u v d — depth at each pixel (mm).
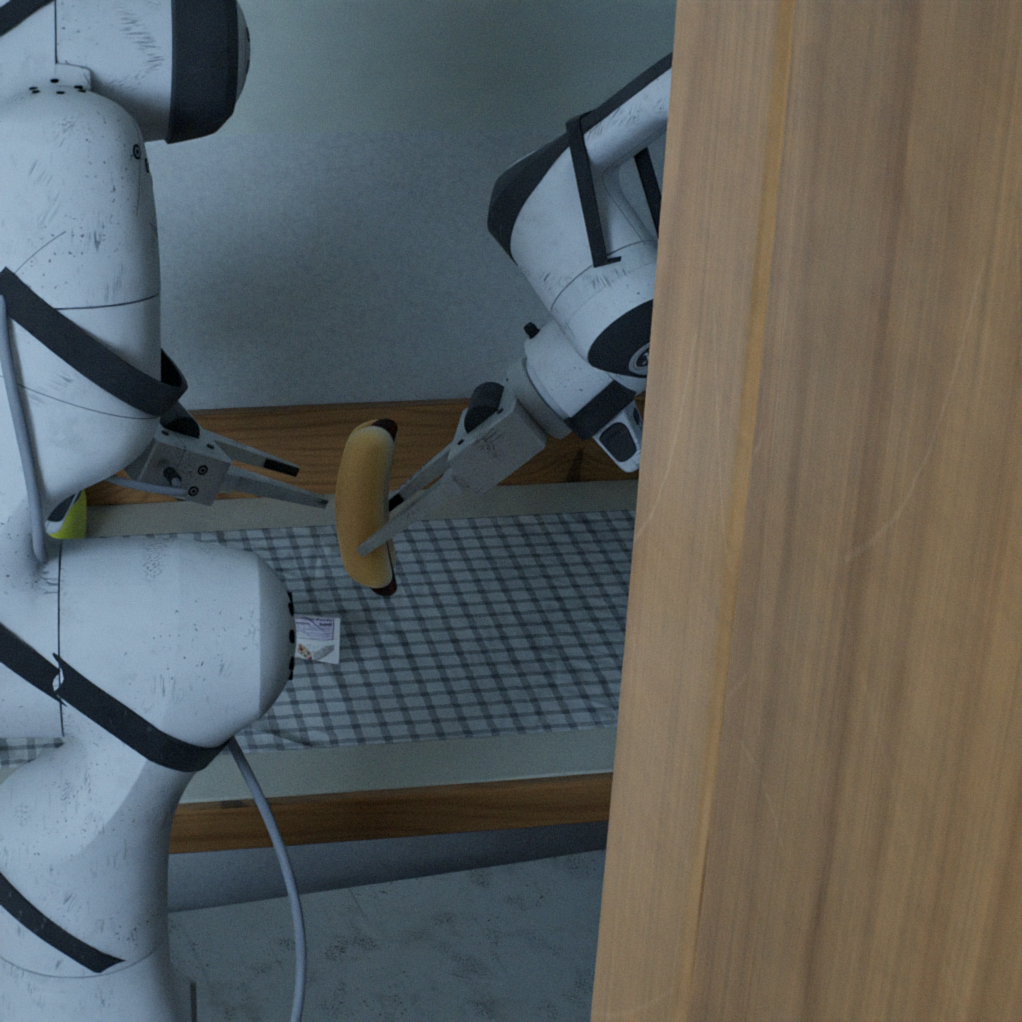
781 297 252
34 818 1328
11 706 1271
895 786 228
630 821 320
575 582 2184
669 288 291
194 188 2183
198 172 2177
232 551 1316
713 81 270
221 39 1286
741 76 261
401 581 2169
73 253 1210
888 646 228
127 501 2284
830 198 237
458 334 2305
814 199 241
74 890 1325
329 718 1942
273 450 2295
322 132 2187
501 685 2006
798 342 248
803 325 246
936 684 217
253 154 2182
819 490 244
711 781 287
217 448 1810
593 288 1741
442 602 2136
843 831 242
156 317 1262
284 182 2200
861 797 237
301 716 1943
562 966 1623
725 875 281
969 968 212
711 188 273
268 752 1891
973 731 209
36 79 1251
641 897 316
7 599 1256
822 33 236
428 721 1946
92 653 1265
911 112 215
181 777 1321
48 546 1292
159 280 1265
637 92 1695
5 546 1245
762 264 259
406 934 1648
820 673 247
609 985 334
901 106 218
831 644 243
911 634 222
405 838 2544
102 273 1219
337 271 2250
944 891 217
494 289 2293
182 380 1291
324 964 1611
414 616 2109
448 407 2316
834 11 232
